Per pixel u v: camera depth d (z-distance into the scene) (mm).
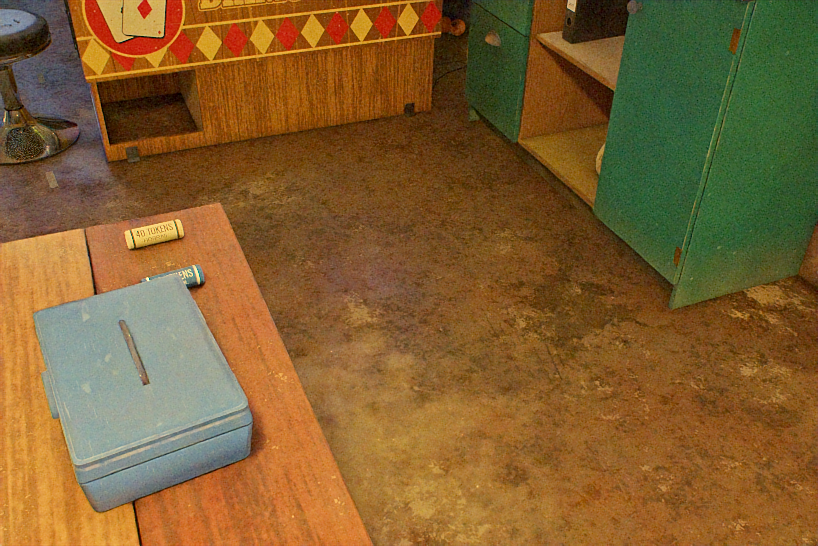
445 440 1859
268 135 3074
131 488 768
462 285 2339
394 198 2726
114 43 2657
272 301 2260
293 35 2880
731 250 2223
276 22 2830
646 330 2193
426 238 2533
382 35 3015
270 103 3004
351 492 1734
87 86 3412
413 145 3041
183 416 764
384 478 1766
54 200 2668
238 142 3030
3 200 2661
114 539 748
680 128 2045
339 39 2957
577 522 1684
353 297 2283
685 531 1672
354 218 2619
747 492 1757
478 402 1959
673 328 2203
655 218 2216
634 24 2125
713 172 2016
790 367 2086
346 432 1872
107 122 3141
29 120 2946
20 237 2489
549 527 1673
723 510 1717
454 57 3767
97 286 1058
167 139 2925
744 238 2216
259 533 757
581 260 2455
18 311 1012
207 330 872
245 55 2852
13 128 2915
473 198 2737
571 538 1652
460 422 1905
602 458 1825
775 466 1818
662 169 2145
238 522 766
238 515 772
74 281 1064
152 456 755
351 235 2538
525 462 1811
